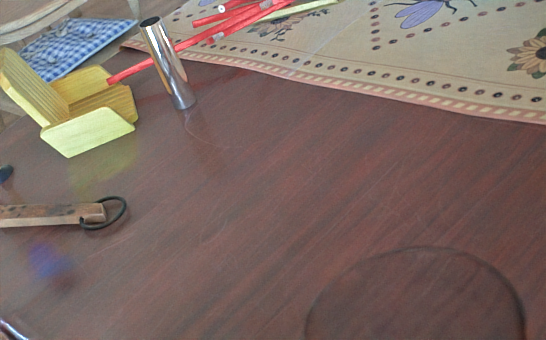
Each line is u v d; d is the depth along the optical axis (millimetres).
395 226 453
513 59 563
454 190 463
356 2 735
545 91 516
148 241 517
